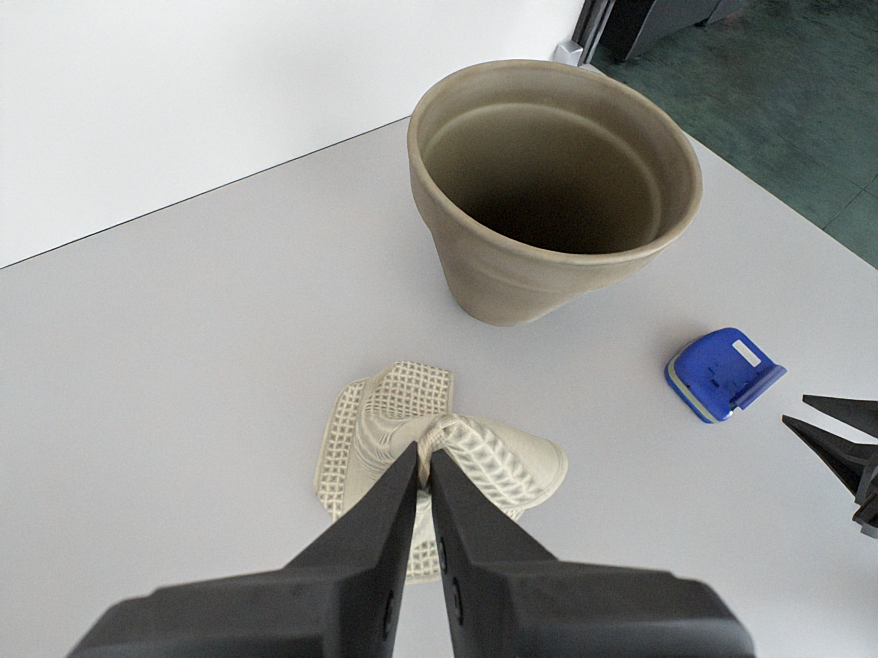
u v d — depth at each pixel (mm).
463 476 94
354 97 535
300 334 425
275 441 370
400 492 85
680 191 299
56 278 431
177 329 415
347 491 348
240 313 431
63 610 298
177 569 316
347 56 484
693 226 561
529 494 152
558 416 407
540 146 405
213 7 368
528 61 343
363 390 385
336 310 443
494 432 134
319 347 420
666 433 409
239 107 453
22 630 291
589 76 343
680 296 497
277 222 496
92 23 327
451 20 534
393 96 574
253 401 386
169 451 358
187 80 400
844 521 382
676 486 384
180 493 342
